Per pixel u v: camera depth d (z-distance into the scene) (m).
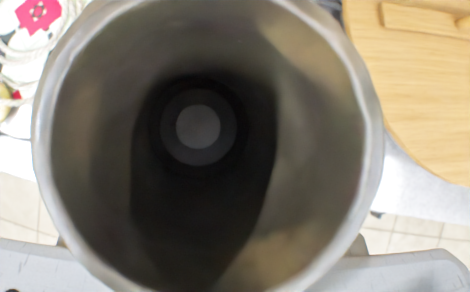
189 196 0.134
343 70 0.067
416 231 1.384
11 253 0.103
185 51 0.113
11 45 0.479
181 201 0.128
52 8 0.478
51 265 0.102
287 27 0.072
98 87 0.086
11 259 0.101
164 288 0.071
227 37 0.102
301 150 0.109
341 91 0.073
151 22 0.075
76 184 0.075
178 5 0.070
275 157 0.124
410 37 0.446
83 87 0.074
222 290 0.074
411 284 0.102
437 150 0.463
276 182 0.116
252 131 0.150
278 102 0.118
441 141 0.462
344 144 0.078
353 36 0.443
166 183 0.137
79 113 0.078
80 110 0.078
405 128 0.457
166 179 0.141
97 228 0.075
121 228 0.088
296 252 0.078
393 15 0.426
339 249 0.070
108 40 0.068
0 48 0.478
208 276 0.082
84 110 0.082
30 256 0.103
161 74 0.126
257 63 0.112
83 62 0.065
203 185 0.147
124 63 0.094
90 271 0.065
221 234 0.108
